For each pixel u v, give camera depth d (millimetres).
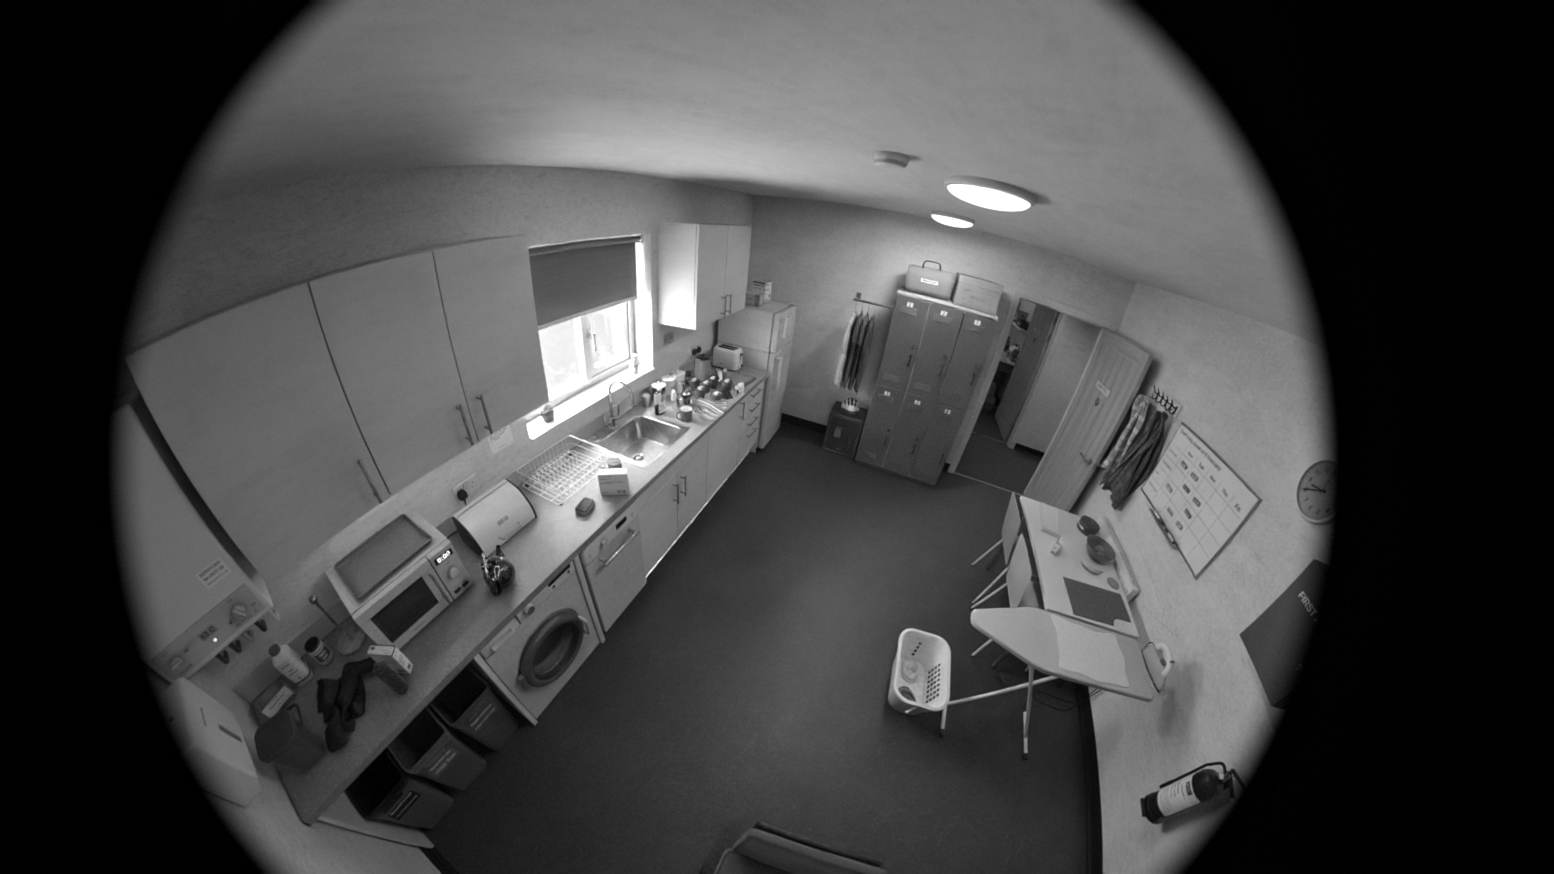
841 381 3664
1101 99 251
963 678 2019
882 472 3860
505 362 1345
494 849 1153
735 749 1719
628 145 1125
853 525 3186
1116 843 901
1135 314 2167
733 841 1338
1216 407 1247
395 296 876
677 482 2507
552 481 2018
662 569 2704
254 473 618
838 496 3500
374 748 805
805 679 2066
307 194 677
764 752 1710
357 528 1179
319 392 750
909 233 2991
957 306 2769
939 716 1831
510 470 1910
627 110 706
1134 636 1404
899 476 3812
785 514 3263
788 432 4409
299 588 964
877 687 2012
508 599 1384
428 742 1465
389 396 959
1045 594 1698
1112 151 369
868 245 3219
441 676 1071
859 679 2060
